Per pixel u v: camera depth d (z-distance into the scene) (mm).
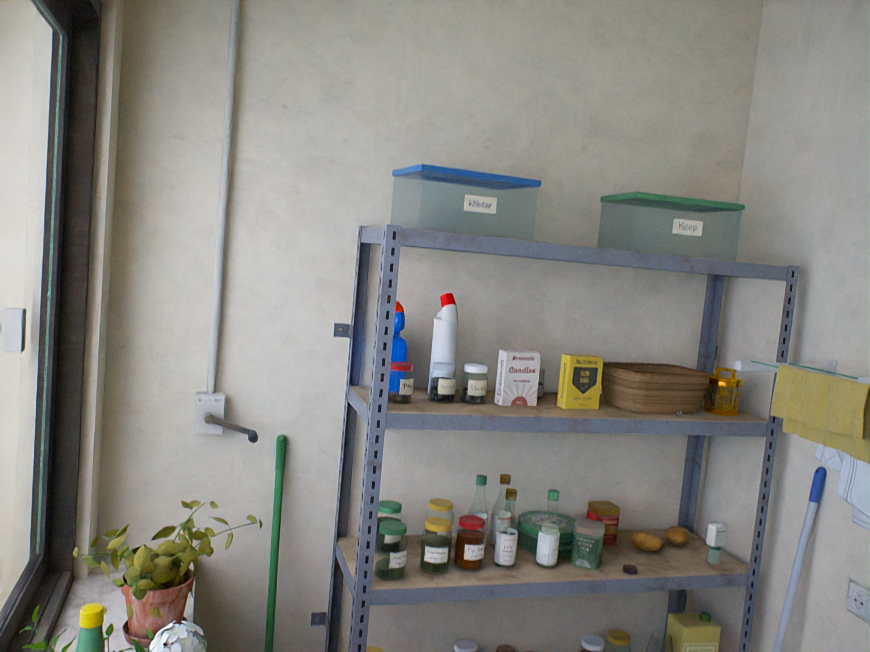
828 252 2138
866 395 1647
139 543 2083
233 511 2148
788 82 2329
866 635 1943
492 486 2371
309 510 2211
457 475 2333
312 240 2128
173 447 2081
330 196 2129
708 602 2539
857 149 2063
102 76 1796
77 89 1749
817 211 2186
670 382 2147
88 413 1869
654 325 2475
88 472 1884
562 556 2218
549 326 2367
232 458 2131
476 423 1928
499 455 2366
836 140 2135
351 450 2209
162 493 2086
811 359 2174
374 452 1855
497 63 2225
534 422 1974
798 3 2308
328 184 2124
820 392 1770
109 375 2014
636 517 2536
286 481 2182
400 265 2209
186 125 2001
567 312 2379
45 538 1796
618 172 2377
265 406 2141
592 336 2414
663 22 2365
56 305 1751
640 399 2131
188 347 2064
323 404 2188
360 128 2132
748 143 2487
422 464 2296
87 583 1880
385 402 1850
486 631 2421
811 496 2101
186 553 1560
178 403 2072
